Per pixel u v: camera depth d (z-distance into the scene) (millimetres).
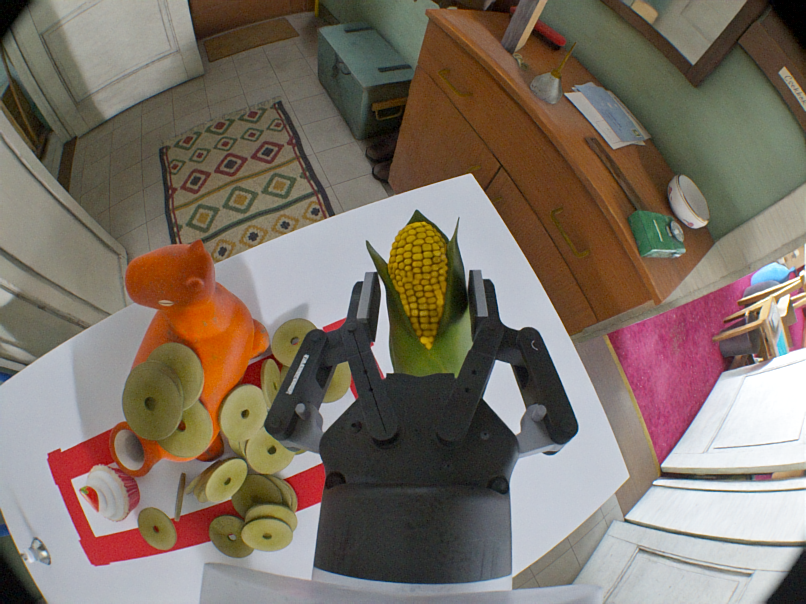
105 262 843
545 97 490
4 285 331
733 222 447
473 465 117
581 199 496
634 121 557
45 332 530
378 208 431
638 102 543
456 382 137
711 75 344
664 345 1379
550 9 588
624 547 877
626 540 898
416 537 80
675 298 653
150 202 1157
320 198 1281
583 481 360
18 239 390
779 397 782
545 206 582
